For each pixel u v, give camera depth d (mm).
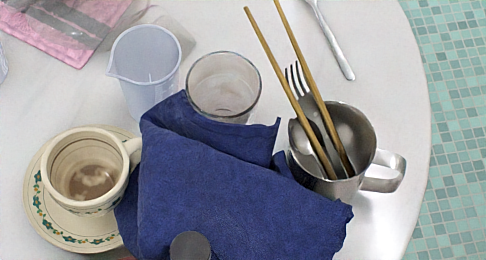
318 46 905
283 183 749
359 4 933
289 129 731
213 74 789
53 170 768
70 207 735
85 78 874
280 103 869
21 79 870
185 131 761
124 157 749
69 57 881
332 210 728
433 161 1674
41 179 801
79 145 783
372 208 817
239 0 929
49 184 734
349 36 912
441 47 1805
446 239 1596
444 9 1853
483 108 1737
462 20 1841
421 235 1598
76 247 765
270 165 808
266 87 878
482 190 1648
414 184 831
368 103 873
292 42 701
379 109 870
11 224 795
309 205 735
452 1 1865
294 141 748
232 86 808
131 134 819
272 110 865
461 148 1690
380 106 872
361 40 911
